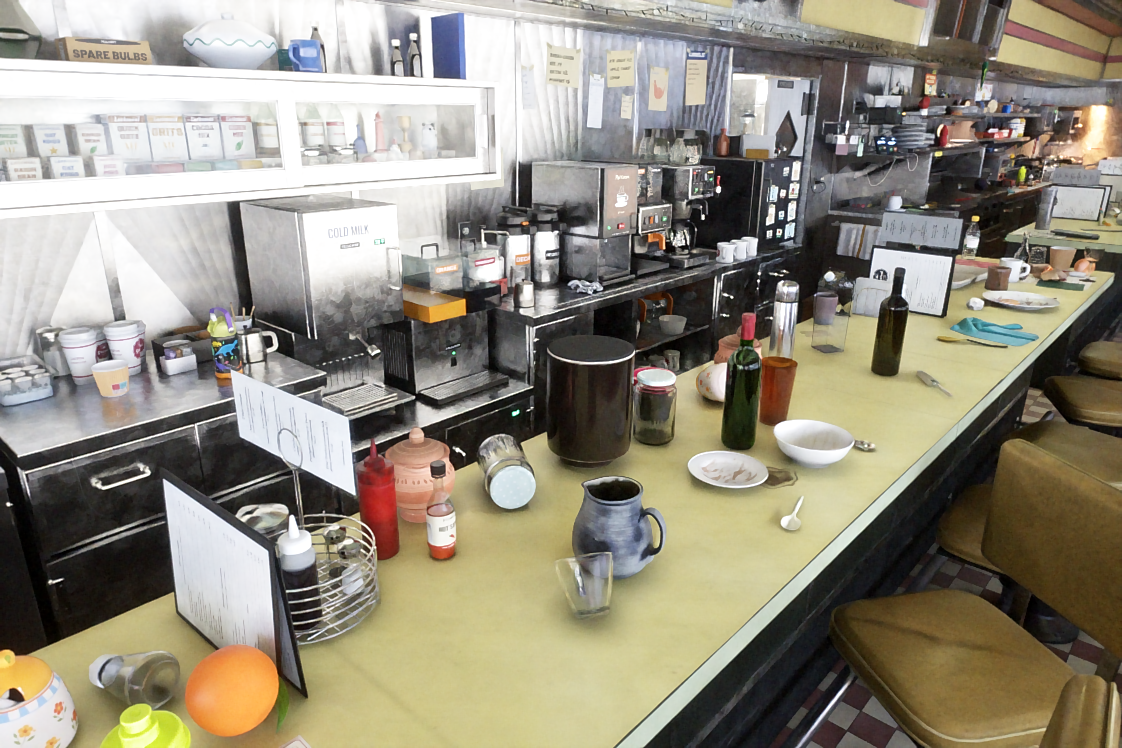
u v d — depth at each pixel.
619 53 3.786
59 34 2.063
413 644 1.037
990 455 3.509
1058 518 1.447
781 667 1.976
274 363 2.305
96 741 0.874
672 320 3.864
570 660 1.009
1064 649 2.429
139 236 2.332
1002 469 1.585
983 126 8.773
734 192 4.166
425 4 2.833
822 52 4.919
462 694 0.948
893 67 6.385
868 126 6.303
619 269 3.460
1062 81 9.232
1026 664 1.408
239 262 2.585
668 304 3.908
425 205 3.112
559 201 3.350
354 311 2.429
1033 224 5.067
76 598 1.854
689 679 0.983
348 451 0.944
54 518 1.777
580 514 1.187
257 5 2.438
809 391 1.991
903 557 2.698
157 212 2.355
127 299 2.347
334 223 2.305
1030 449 1.543
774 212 4.222
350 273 2.387
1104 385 2.877
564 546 1.273
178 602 1.081
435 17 2.844
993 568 1.808
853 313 2.760
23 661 0.836
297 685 0.946
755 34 3.845
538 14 3.074
